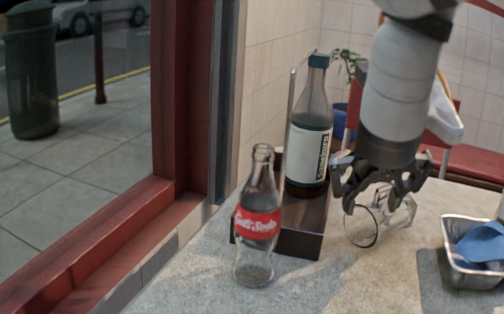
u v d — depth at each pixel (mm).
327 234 559
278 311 415
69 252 671
